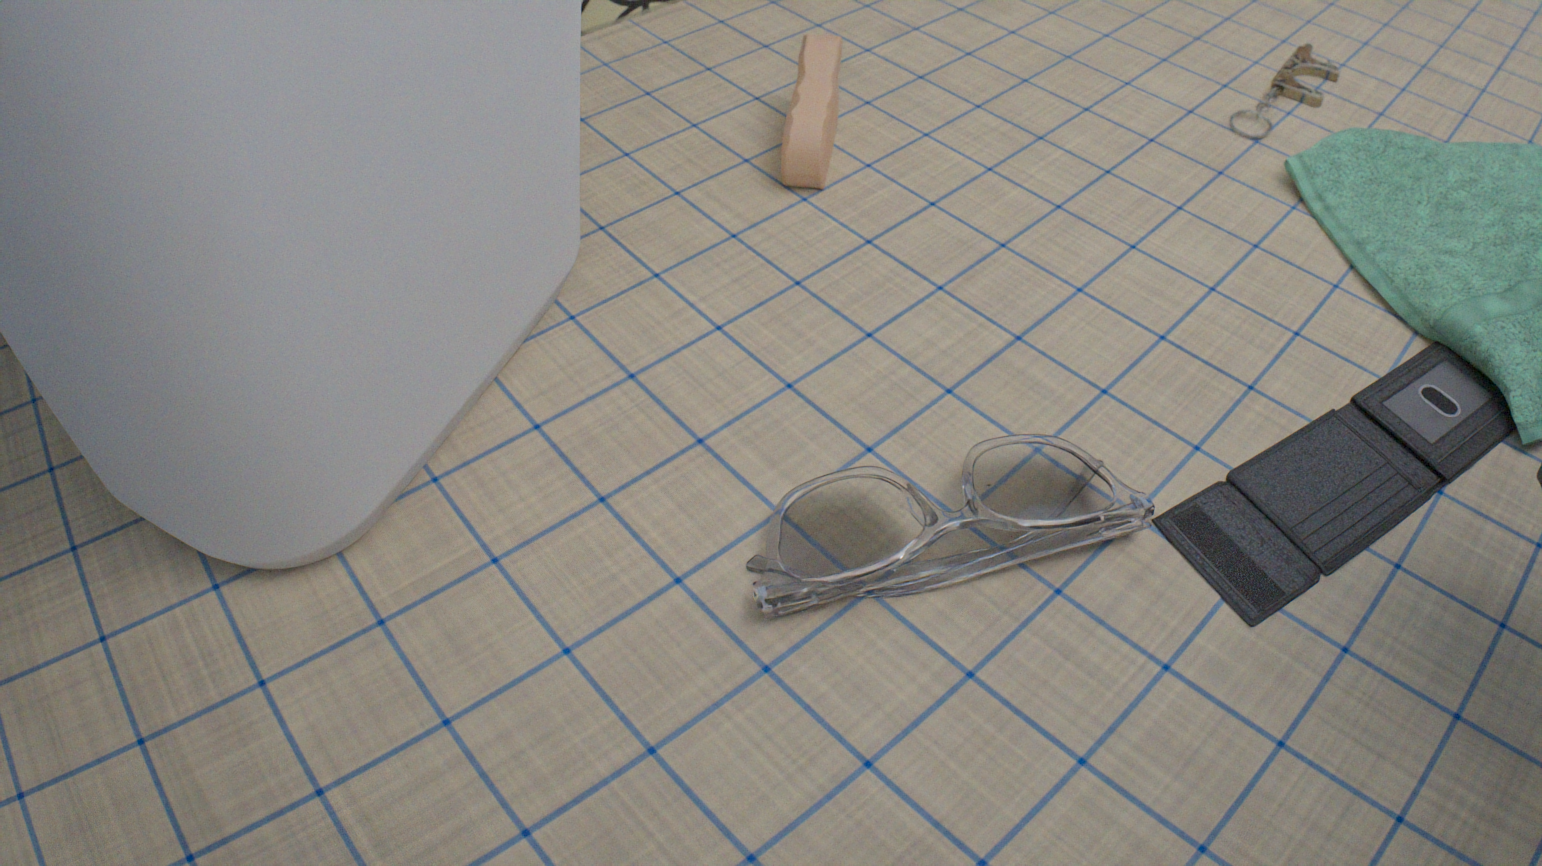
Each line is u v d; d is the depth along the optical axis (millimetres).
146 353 242
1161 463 376
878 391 414
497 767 260
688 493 363
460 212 350
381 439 324
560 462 373
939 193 539
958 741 275
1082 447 385
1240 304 459
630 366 422
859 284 474
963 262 489
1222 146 581
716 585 327
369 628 298
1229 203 531
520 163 386
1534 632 287
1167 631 308
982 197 537
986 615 318
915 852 242
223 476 273
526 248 404
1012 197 537
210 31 225
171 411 255
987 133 592
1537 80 652
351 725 265
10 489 321
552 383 410
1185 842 239
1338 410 393
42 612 277
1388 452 370
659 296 462
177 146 224
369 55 285
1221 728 273
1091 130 596
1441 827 230
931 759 270
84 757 234
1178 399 407
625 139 577
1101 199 535
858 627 314
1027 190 542
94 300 230
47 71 197
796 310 457
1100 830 246
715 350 433
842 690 292
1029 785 261
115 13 202
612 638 306
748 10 726
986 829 248
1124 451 383
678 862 237
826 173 547
